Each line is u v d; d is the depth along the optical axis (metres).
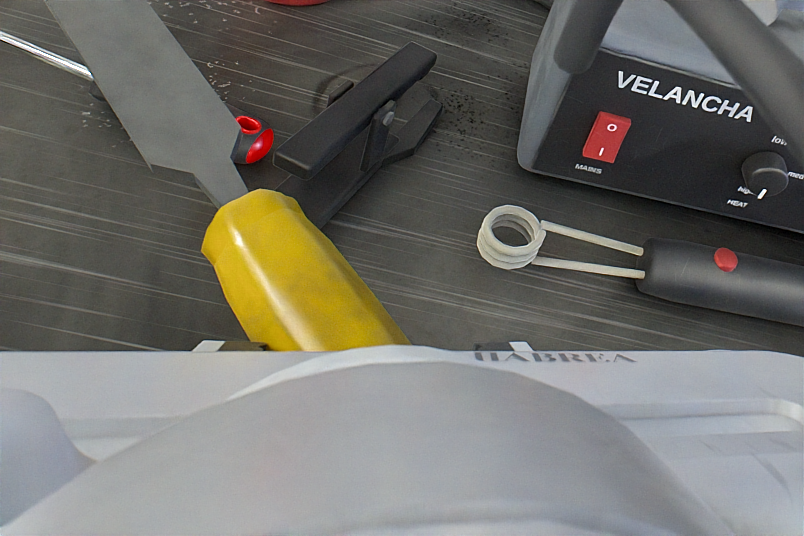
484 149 0.439
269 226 0.179
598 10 0.072
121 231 0.311
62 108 0.353
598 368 0.131
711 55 0.387
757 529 0.082
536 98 0.409
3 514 0.060
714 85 0.384
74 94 0.362
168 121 0.205
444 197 0.395
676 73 0.378
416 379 0.053
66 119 0.348
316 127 0.332
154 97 0.211
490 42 0.540
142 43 0.226
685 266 0.376
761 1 0.131
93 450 0.084
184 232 0.322
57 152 0.332
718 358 0.147
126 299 0.288
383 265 0.345
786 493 0.086
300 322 0.161
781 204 0.443
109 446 0.086
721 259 0.383
